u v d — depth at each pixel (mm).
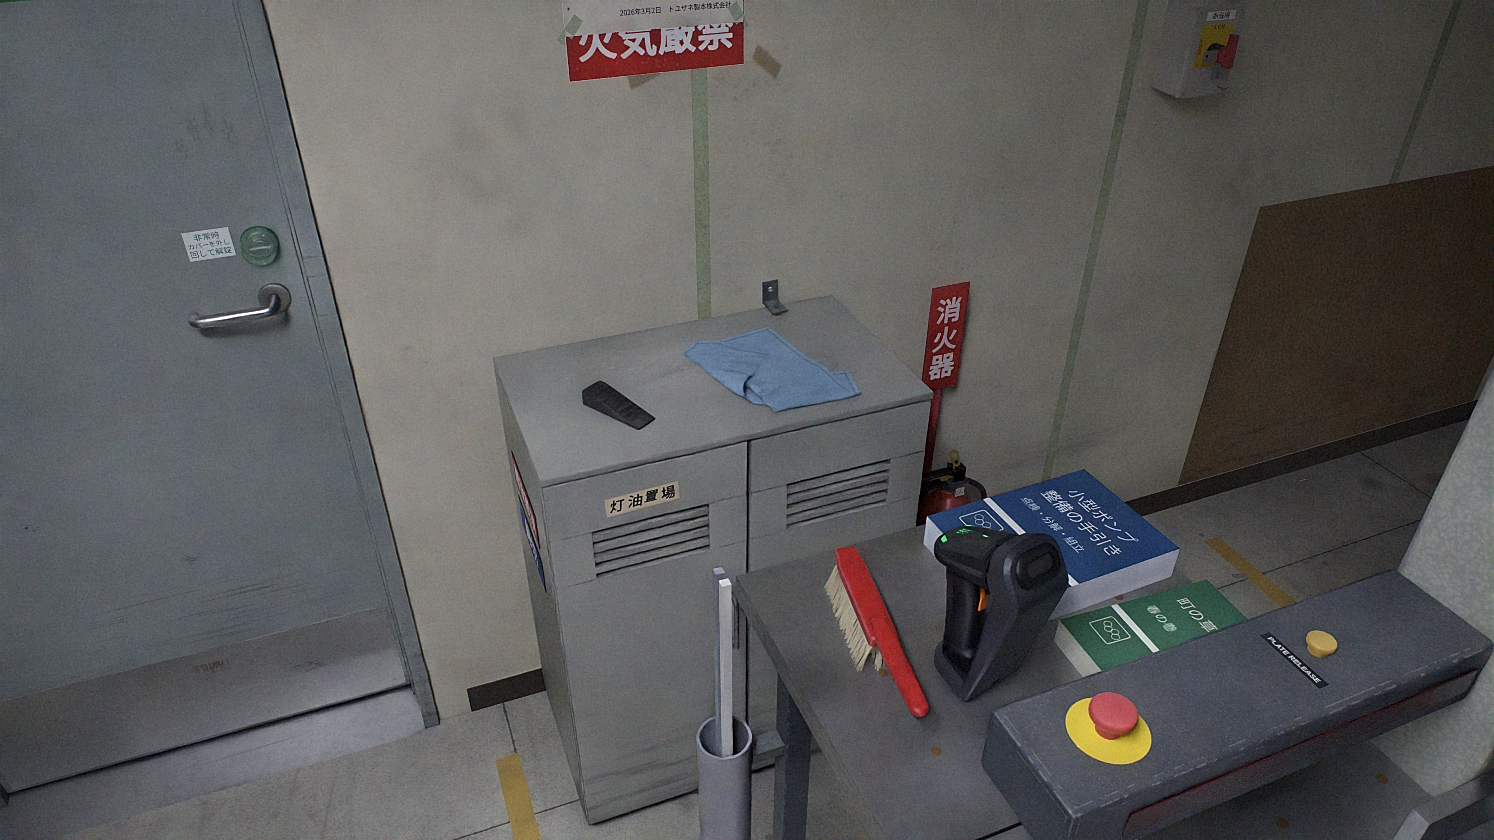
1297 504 2851
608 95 1635
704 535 1671
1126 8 1921
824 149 1835
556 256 1747
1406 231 2592
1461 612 963
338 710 2225
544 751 2143
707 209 1807
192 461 1816
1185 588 1244
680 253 1835
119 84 1472
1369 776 1055
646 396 1680
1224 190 2272
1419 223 2596
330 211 1565
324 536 2000
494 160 1621
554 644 1809
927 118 1883
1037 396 2392
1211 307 2462
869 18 1735
